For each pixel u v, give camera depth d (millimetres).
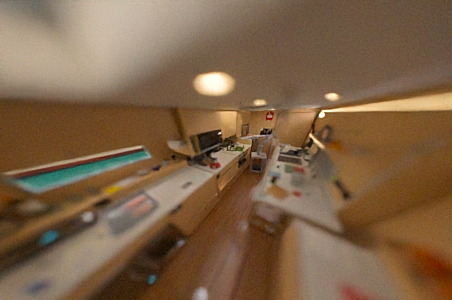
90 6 140
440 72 284
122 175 1116
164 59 125
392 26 122
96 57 208
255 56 124
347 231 764
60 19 192
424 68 252
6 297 425
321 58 189
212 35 90
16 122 446
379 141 583
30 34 195
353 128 846
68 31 208
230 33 88
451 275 308
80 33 189
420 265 347
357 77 302
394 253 394
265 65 209
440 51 179
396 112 543
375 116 668
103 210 817
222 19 78
